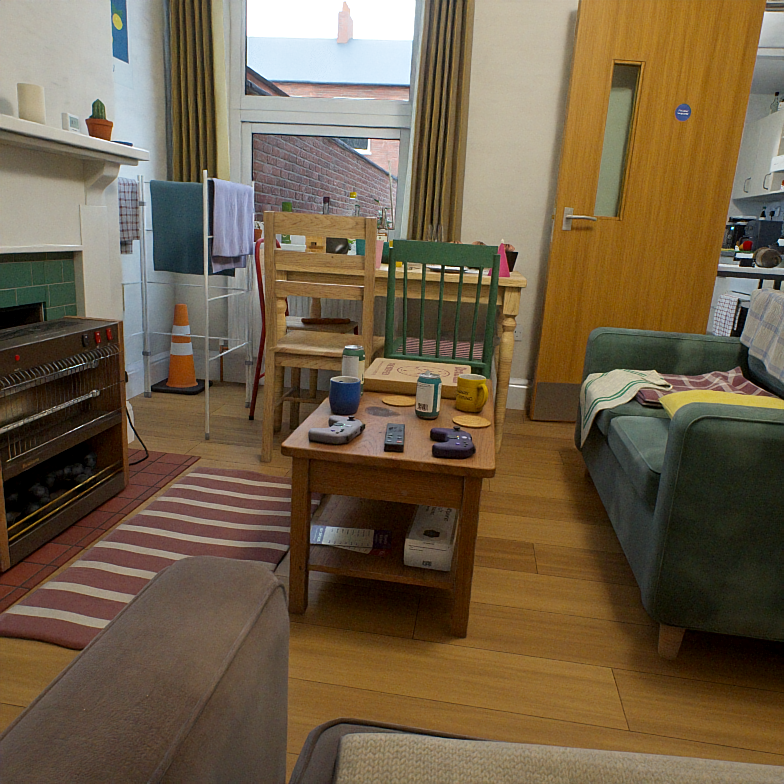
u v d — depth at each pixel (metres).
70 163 2.072
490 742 0.595
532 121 3.205
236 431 2.871
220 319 3.691
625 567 1.875
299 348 2.440
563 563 1.876
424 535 1.546
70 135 1.851
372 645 1.453
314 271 2.680
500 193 3.306
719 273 3.949
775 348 2.010
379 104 3.410
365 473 1.450
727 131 3.019
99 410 2.109
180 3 3.192
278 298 2.755
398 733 0.647
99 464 2.157
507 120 3.221
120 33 2.932
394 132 3.454
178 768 0.400
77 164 2.107
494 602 1.654
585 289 3.165
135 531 1.886
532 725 1.243
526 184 3.277
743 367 2.360
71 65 2.092
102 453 2.145
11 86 1.843
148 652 0.469
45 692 0.442
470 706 1.283
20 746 0.381
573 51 2.921
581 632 1.549
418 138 3.259
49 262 2.059
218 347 3.733
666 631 1.452
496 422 2.744
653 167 3.040
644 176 3.048
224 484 2.271
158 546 1.818
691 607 1.380
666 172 3.049
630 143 3.011
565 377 3.271
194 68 3.316
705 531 1.338
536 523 2.129
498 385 2.707
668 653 1.462
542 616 1.605
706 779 0.554
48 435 1.845
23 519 1.674
